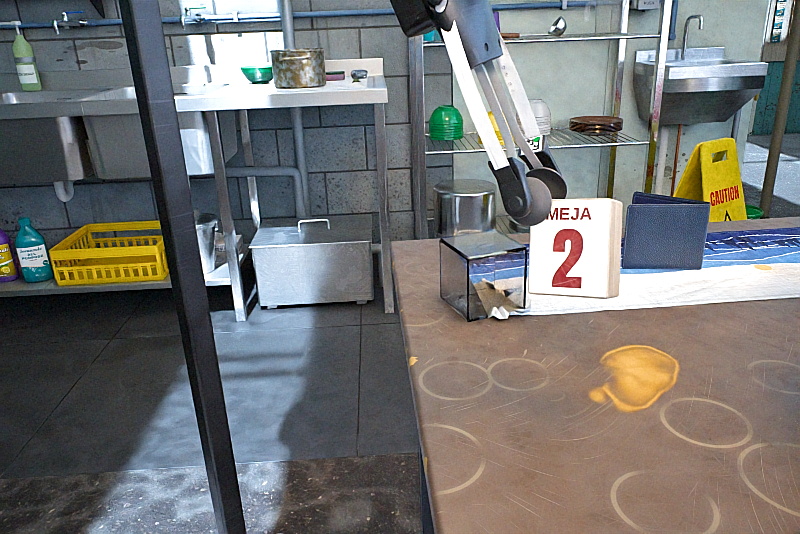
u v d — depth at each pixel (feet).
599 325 2.309
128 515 4.878
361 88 7.241
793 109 18.127
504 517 1.443
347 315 8.043
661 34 7.707
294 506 4.906
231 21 8.815
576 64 9.260
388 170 9.694
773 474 1.542
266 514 4.837
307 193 9.464
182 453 5.554
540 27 9.048
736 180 7.709
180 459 5.478
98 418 6.106
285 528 4.696
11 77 8.553
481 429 1.753
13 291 7.733
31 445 5.745
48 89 8.542
